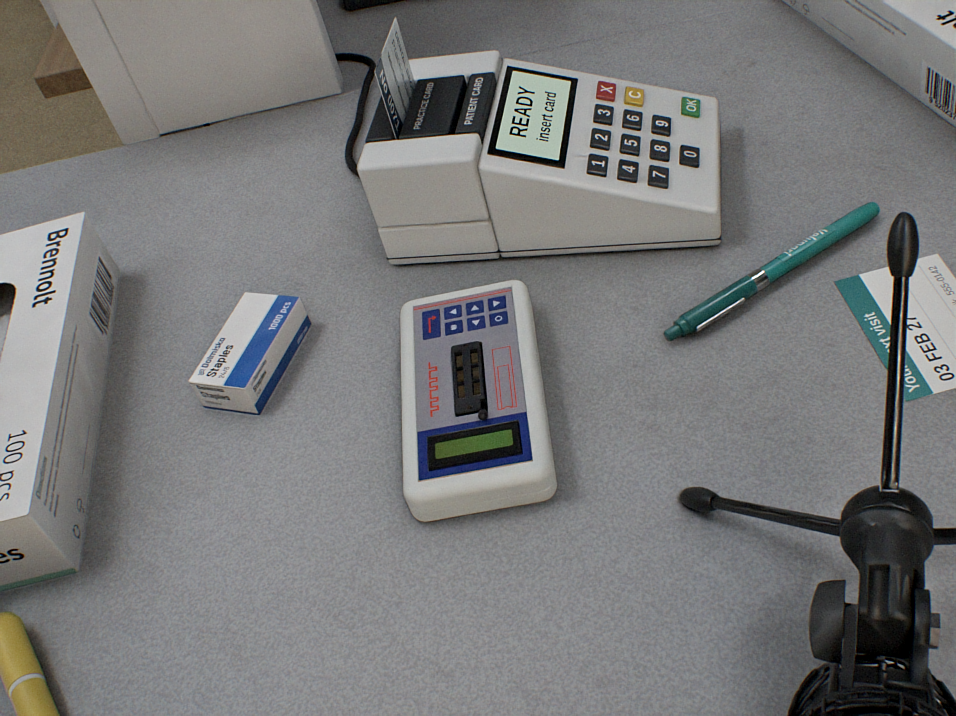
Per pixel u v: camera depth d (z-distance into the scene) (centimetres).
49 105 245.2
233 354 57.9
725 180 62.5
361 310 61.5
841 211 58.7
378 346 59.1
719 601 44.5
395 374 57.4
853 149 62.0
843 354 52.0
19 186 78.9
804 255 55.8
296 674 46.3
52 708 46.3
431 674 45.0
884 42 64.5
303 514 52.2
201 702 46.3
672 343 54.8
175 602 50.3
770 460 48.7
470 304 56.6
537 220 59.0
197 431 57.6
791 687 41.4
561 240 59.8
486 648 45.3
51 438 53.4
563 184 57.0
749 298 55.8
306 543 51.0
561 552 47.7
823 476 47.5
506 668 44.5
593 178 57.3
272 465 54.8
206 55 75.0
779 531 46.1
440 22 82.1
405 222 60.5
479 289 57.2
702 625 43.9
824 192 60.1
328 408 56.7
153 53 74.7
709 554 46.1
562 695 43.1
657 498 48.6
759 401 51.1
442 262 62.8
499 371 52.9
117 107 77.5
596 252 60.6
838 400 50.2
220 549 51.8
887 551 36.0
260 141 75.9
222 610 49.4
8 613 50.1
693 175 58.5
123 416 59.6
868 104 64.6
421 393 53.0
